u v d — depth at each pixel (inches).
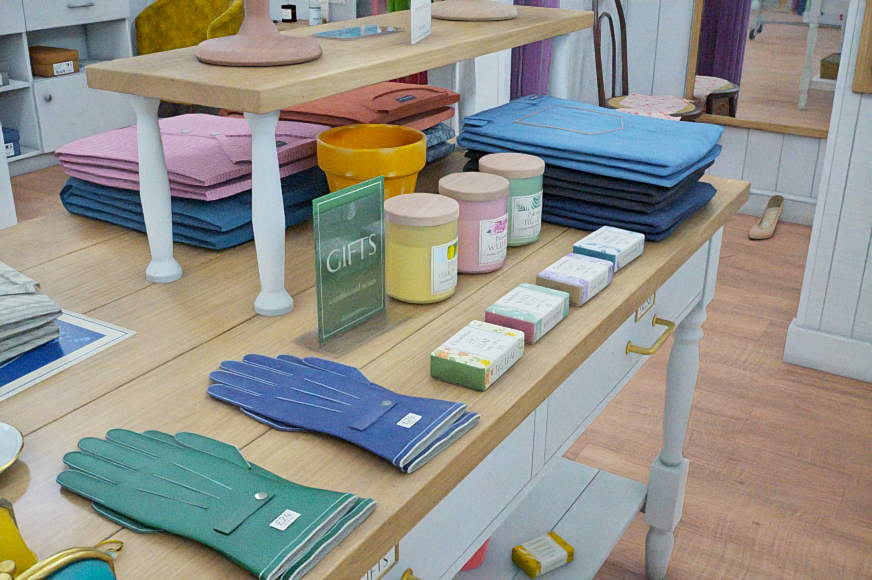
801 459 84.40
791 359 101.68
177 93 36.14
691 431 88.80
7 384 33.29
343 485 27.90
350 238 36.29
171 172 45.22
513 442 36.80
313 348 36.31
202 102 35.58
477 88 111.94
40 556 24.63
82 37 185.66
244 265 44.33
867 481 81.16
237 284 42.16
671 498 65.36
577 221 49.55
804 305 99.49
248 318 38.83
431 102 58.58
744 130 146.78
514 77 113.48
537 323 36.60
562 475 68.87
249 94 34.18
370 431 29.57
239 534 24.71
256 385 32.77
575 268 41.54
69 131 172.10
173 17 193.06
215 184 45.17
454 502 33.21
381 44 44.25
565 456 84.67
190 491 26.64
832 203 94.49
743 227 144.40
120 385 33.43
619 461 83.98
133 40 197.90
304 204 50.25
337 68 37.98
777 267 128.79
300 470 28.60
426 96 58.53
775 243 137.83
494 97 111.13
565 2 131.60
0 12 154.84
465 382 33.37
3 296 35.59
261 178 37.00
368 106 55.11
